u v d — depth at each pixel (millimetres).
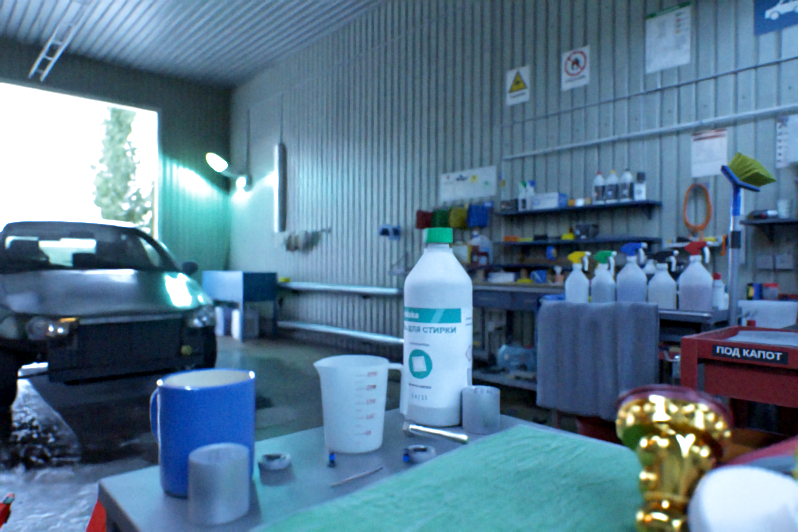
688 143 3578
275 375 5007
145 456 2878
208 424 435
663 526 331
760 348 1267
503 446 550
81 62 7506
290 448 558
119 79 7834
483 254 4605
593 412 2017
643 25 3808
